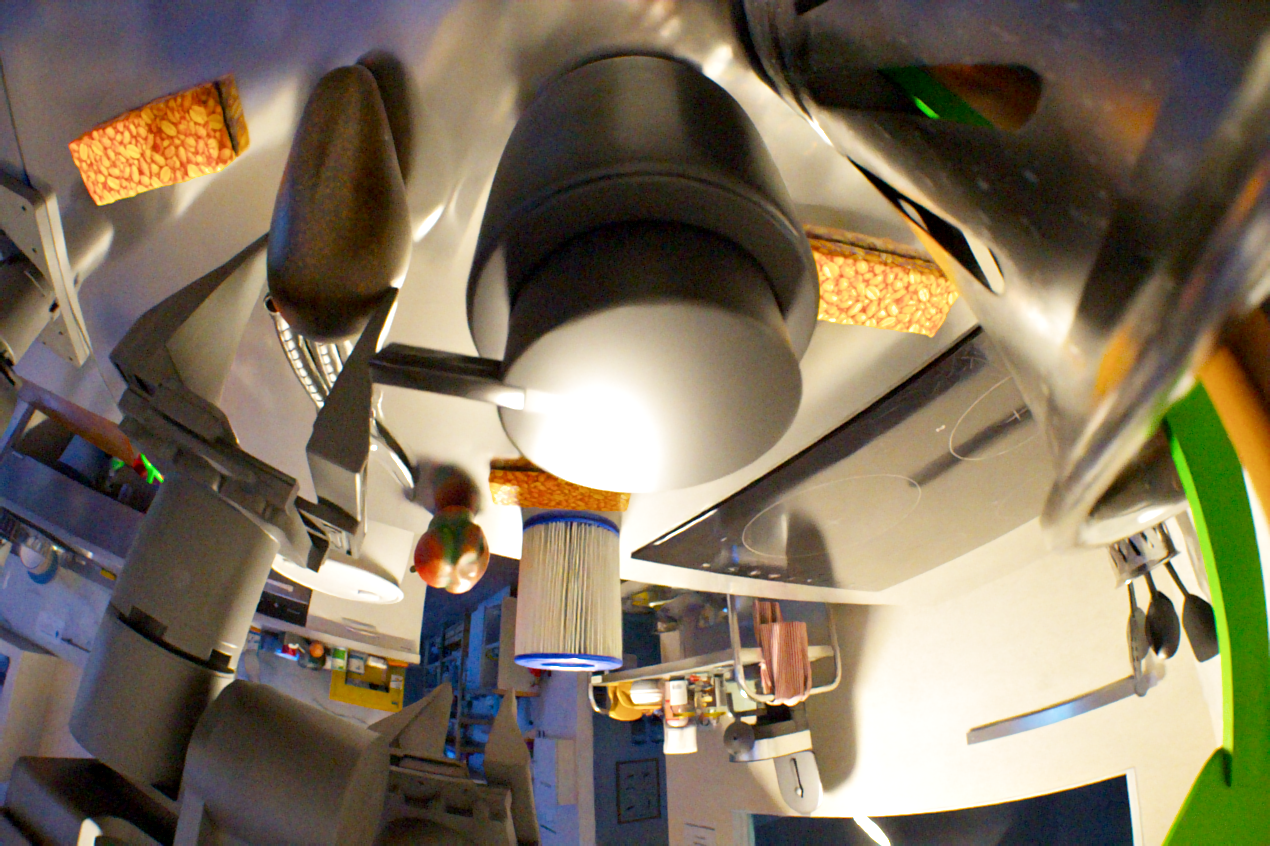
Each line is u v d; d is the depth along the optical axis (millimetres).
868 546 561
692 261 76
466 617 4200
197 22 81
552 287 79
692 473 112
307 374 246
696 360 80
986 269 210
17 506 758
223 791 63
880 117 62
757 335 76
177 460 100
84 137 85
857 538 530
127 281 171
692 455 106
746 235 85
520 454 352
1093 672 653
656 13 122
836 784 1151
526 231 83
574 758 2474
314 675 1933
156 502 99
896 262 201
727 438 100
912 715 1060
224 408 288
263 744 79
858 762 1130
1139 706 504
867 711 1197
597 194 77
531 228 82
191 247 169
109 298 176
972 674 959
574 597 397
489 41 126
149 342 95
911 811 893
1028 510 537
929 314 223
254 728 81
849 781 1119
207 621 97
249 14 89
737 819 1409
